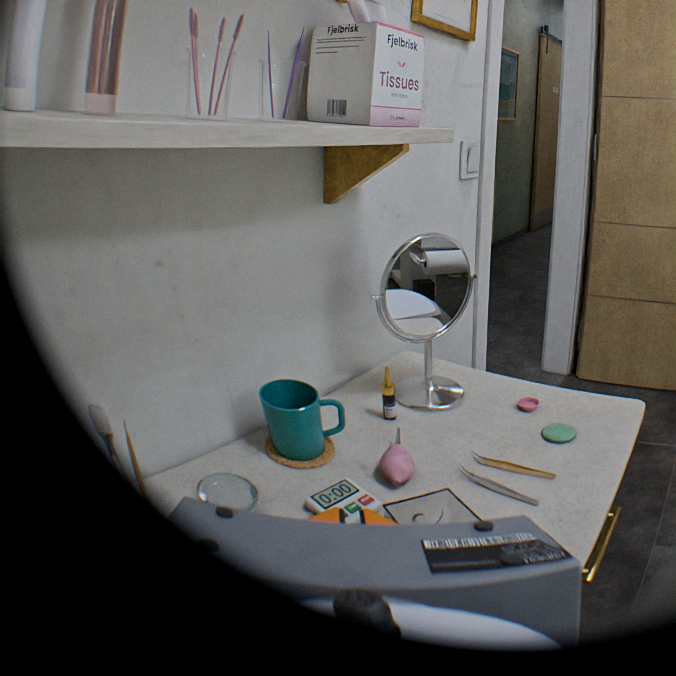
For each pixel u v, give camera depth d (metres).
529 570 0.081
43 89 0.281
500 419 0.651
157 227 0.421
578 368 2.141
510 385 0.766
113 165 0.369
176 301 0.434
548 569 0.081
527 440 0.594
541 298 3.303
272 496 0.372
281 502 0.367
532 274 3.869
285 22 0.610
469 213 1.158
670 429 1.620
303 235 0.655
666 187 2.025
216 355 0.478
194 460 0.380
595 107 2.328
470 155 1.117
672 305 1.984
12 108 0.195
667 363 1.971
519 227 5.214
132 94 0.393
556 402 0.710
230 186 0.531
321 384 0.663
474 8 1.101
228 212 0.526
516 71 4.919
